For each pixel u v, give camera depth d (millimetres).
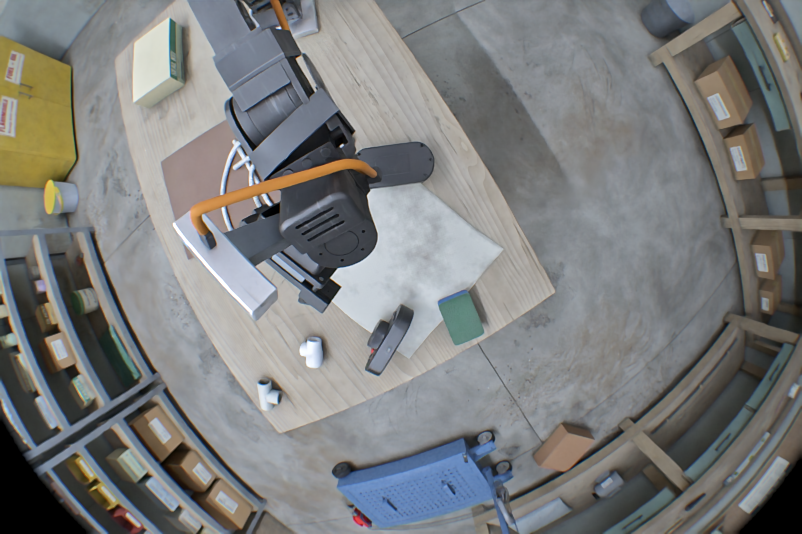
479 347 1414
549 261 1431
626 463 1205
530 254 576
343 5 593
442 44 1468
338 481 1244
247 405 1389
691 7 1189
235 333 566
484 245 575
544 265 1430
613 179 1448
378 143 582
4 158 665
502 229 577
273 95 195
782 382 535
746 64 1066
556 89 1463
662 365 1408
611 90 1467
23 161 875
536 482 1375
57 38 1250
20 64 731
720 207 1448
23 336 487
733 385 1185
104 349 1240
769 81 694
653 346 1413
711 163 1458
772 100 721
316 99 200
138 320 1400
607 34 1481
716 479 513
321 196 187
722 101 1145
